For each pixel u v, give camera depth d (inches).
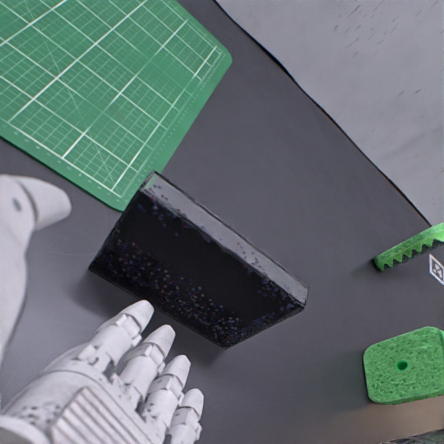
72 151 13.22
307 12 20.74
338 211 22.94
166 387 6.75
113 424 3.91
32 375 10.98
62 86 13.59
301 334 18.23
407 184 28.76
